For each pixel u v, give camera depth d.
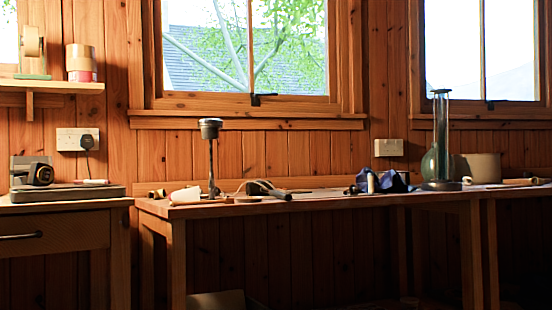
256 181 2.133
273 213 2.526
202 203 1.785
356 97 2.712
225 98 2.492
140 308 2.228
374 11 2.780
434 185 2.237
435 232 2.911
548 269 2.875
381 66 2.792
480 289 2.271
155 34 2.368
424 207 2.519
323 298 2.625
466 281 2.293
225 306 2.098
